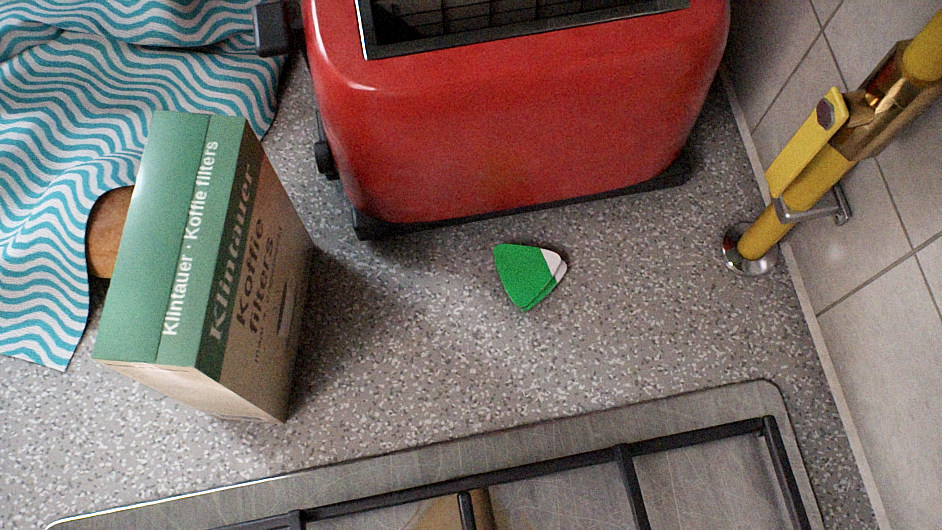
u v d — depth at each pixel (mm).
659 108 477
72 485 535
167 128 413
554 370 561
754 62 590
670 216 601
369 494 527
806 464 539
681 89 465
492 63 425
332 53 428
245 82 607
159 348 373
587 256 590
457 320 574
